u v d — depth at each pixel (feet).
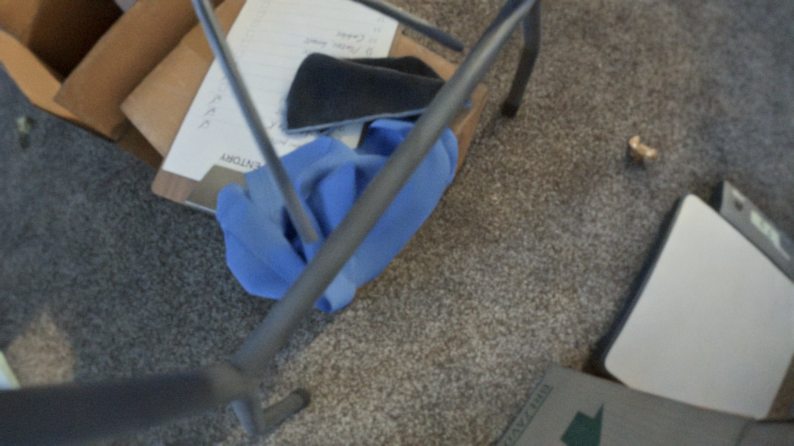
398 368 1.832
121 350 2.023
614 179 1.994
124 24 1.390
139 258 2.216
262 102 1.466
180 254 2.209
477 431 1.661
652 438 0.740
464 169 2.146
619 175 2.008
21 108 2.873
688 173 1.947
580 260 1.880
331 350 1.920
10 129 2.803
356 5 1.575
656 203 1.925
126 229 2.315
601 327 1.746
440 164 1.233
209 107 1.494
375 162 1.184
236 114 1.464
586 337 1.755
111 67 1.462
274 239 1.200
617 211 1.950
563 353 1.748
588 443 0.992
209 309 2.062
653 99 2.127
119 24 1.368
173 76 1.602
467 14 2.532
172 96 1.564
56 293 2.213
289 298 0.798
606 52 2.277
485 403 1.704
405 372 1.817
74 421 0.326
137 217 2.334
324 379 1.853
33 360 2.061
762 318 1.423
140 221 2.312
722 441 0.510
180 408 0.525
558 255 1.907
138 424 0.430
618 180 1.992
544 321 1.803
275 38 1.569
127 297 2.139
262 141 0.750
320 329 1.946
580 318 1.779
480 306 1.883
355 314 1.970
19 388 0.294
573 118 2.157
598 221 1.932
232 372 0.730
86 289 2.186
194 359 1.961
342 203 1.179
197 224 2.261
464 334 1.861
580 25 2.377
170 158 1.439
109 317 2.104
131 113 1.568
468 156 2.169
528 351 1.772
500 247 1.978
